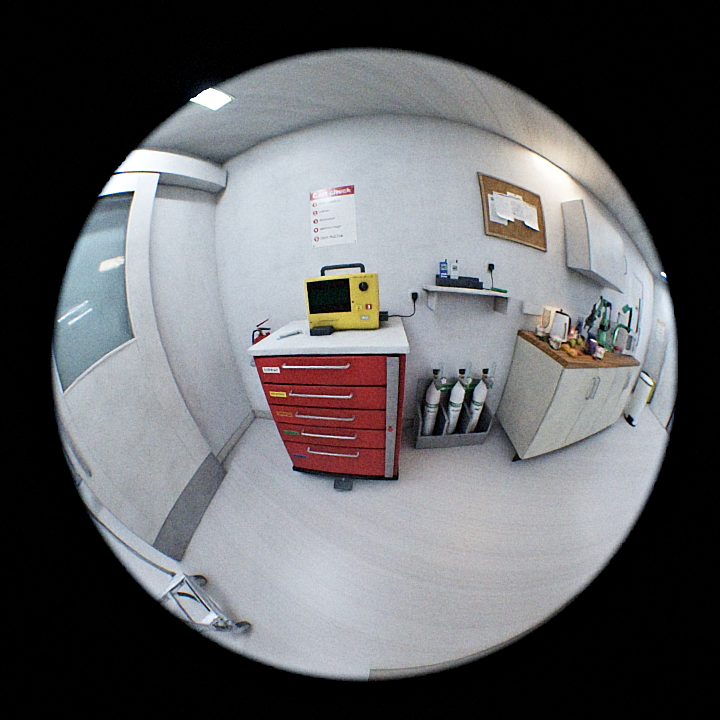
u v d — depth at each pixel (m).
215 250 1.126
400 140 0.696
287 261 1.166
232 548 0.622
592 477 0.604
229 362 1.478
